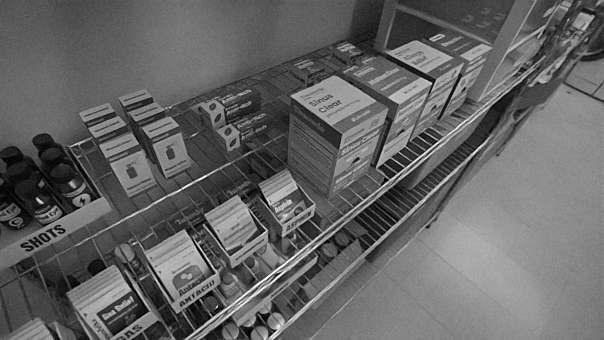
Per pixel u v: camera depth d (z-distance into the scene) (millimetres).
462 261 1625
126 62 562
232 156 929
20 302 719
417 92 495
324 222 783
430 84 512
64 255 727
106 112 487
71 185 423
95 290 346
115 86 575
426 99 559
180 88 672
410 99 488
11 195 422
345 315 1409
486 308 1465
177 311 387
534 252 1686
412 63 554
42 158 425
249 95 604
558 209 1902
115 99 590
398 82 506
